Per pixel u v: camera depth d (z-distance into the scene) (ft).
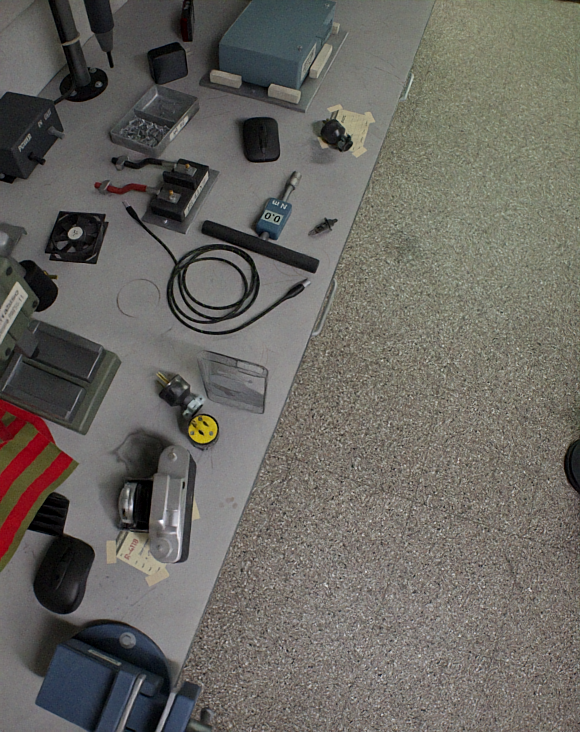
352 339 5.721
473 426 5.427
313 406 5.422
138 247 2.593
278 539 4.918
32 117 2.556
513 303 6.011
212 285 2.532
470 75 7.565
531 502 5.149
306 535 4.945
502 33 8.158
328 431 5.334
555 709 4.349
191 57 3.164
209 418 2.115
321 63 3.063
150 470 2.195
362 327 5.780
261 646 4.541
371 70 3.197
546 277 6.184
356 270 6.045
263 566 4.818
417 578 4.834
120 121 2.804
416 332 5.794
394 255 6.152
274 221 2.591
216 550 2.090
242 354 2.409
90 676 1.605
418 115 7.093
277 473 5.152
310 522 4.993
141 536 2.088
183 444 2.244
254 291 2.531
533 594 4.796
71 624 1.938
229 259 2.590
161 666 1.858
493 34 8.113
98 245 2.553
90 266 2.541
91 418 2.217
